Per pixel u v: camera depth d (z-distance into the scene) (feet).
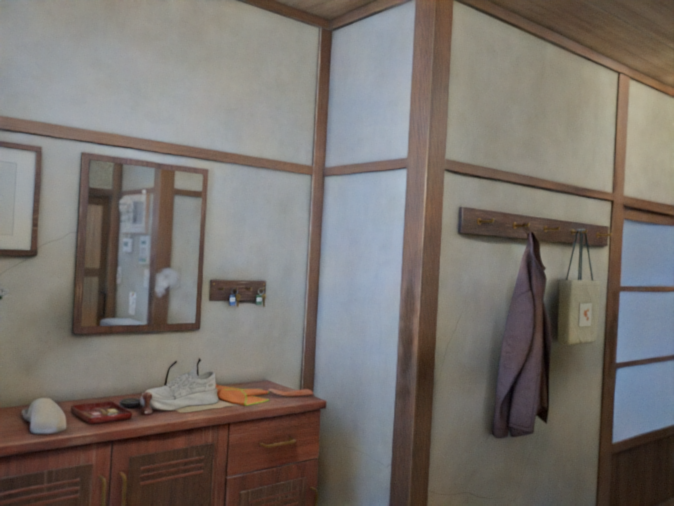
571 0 7.719
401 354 7.494
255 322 8.265
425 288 7.362
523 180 8.520
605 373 10.085
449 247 7.669
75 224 6.789
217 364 7.931
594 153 9.736
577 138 9.415
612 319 10.172
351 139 8.440
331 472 8.477
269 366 8.426
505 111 8.285
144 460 6.060
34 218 6.471
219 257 7.901
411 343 7.375
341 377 8.397
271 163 8.297
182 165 7.489
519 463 8.739
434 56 7.333
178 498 6.297
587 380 9.820
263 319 8.342
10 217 6.359
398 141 7.742
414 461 7.337
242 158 8.019
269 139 8.312
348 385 8.280
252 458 6.842
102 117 6.934
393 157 7.799
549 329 8.128
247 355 8.204
